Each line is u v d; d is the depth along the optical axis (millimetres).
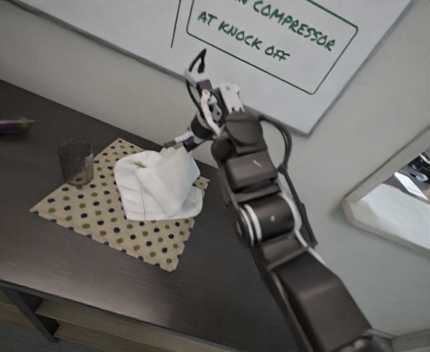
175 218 547
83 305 363
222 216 615
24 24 557
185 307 416
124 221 491
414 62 484
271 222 272
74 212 462
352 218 703
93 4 494
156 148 715
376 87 528
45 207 447
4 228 394
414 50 470
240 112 322
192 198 584
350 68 499
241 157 298
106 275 403
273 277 235
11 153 504
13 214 416
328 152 663
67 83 646
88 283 384
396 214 826
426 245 745
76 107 696
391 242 886
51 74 635
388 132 595
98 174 554
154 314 389
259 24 471
